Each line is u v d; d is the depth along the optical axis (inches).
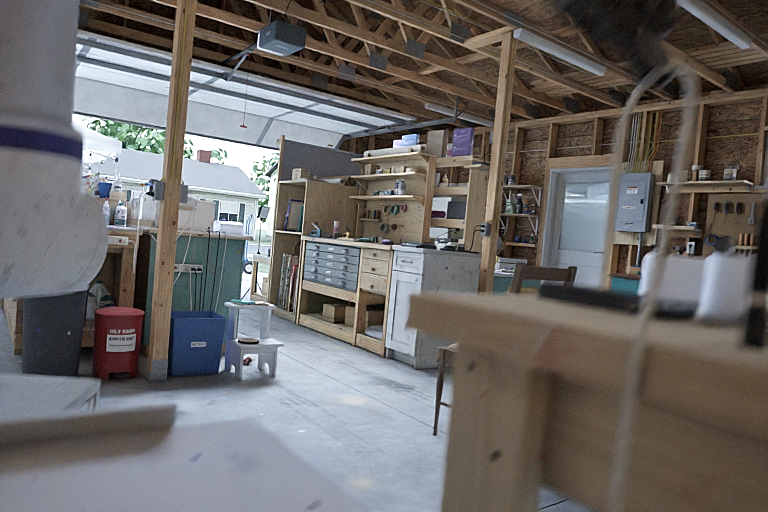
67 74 27.37
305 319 217.66
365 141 363.31
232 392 124.24
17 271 25.12
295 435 101.81
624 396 17.11
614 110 252.32
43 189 25.88
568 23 231.78
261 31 180.36
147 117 272.54
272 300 244.41
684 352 12.98
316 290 211.97
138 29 276.72
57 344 115.51
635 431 16.76
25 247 25.02
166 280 126.76
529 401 18.46
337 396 129.00
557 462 18.91
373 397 130.95
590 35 16.71
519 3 162.38
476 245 196.03
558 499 84.98
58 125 26.37
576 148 274.00
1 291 25.35
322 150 257.93
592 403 17.97
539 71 215.30
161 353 127.49
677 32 210.35
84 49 203.08
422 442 104.36
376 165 223.27
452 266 169.23
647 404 16.51
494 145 178.27
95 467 14.42
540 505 82.41
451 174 337.13
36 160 25.55
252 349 136.59
